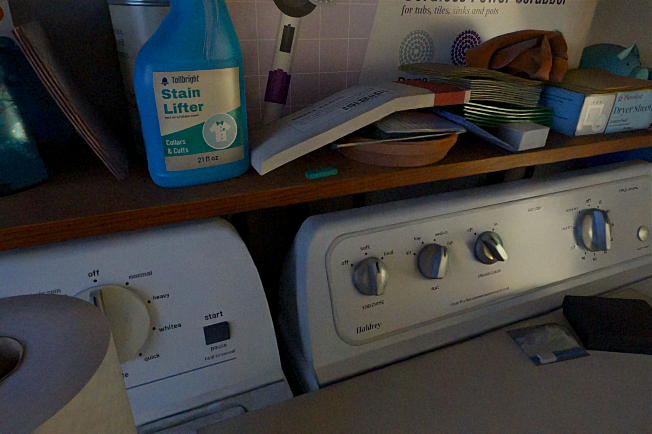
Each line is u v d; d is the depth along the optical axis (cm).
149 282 43.6
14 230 34.3
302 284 49.6
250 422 42.8
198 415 45.8
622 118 62.4
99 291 40.5
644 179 70.1
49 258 40.3
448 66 54.0
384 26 55.6
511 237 59.7
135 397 43.5
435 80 60.2
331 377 48.8
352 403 45.0
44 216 35.9
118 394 22.7
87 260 41.4
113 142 45.5
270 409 44.3
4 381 19.6
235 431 41.9
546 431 42.9
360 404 44.9
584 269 65.1
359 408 44.4
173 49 36.2
